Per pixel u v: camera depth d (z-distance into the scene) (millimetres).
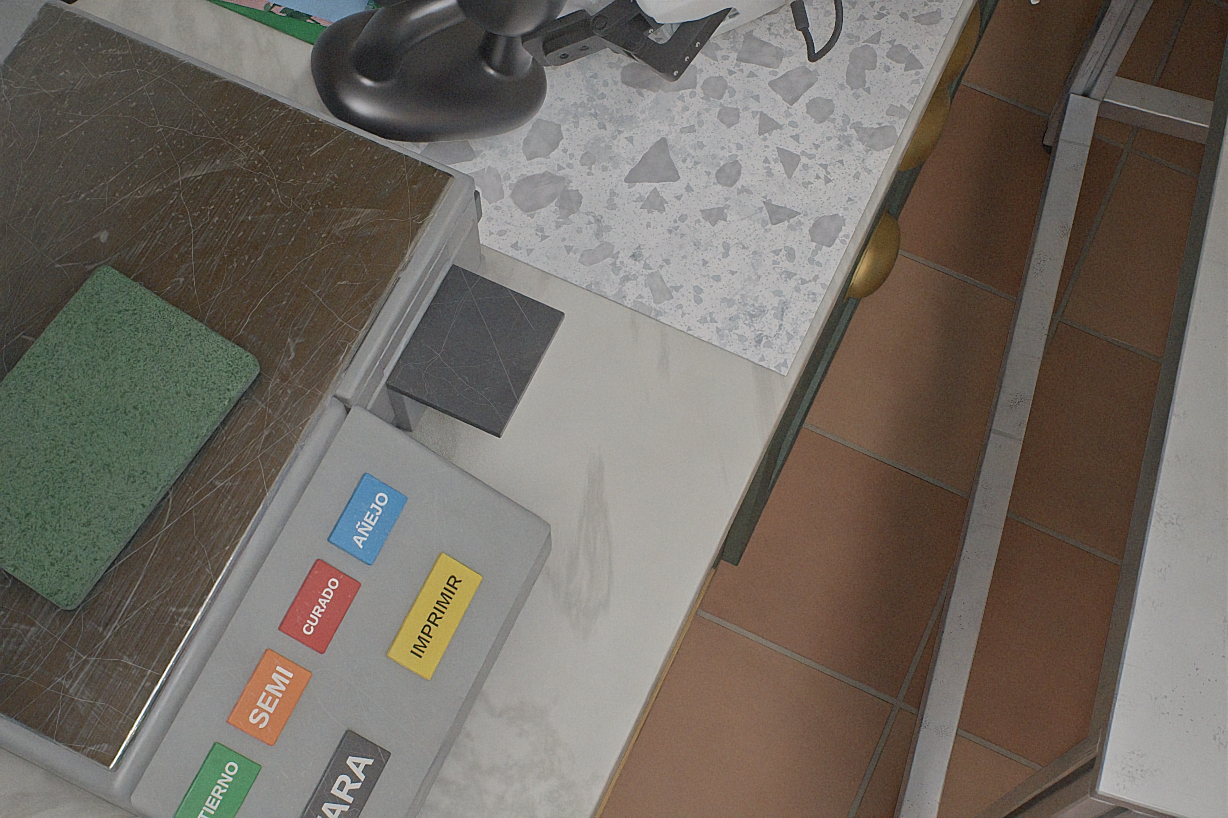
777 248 1024
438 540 881
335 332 858
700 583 953
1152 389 1970
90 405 832
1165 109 1947
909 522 1908
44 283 865
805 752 1813
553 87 1063
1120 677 919
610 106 1058
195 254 872
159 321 848
